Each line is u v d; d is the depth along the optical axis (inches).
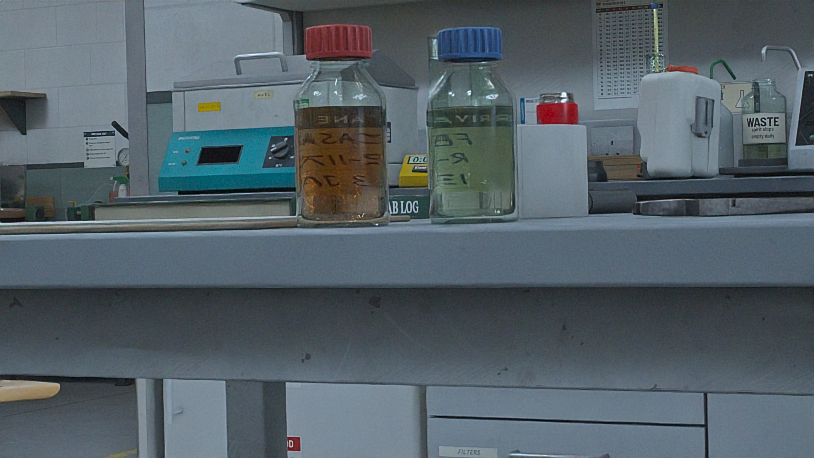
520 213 40.05
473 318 31.33
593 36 134.71
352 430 117.98
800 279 27.28
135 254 32.96
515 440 111.11
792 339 28.74
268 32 148.59
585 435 108.96
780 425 103.39
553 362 30.65
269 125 120.43
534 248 29.29
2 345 36.18
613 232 28.65
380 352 32.20
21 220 364.97
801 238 27.26
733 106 125.95
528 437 110.70
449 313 31.54
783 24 128.07
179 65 152.74
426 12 141.13
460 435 112.84
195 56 151.97
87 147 359.00
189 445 123.95
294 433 120.03
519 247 29.41
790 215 34.11
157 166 154.03
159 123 153.83
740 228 27.69
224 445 122.63
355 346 32.43
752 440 104.17
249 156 119.74
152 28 153.94
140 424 125.11
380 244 30.60
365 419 117.51
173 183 121.84
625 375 30.06
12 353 36.07
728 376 29.24
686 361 29.56
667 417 106.52
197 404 123.57
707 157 107.88
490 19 138.61
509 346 31.03
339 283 31.00
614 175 121.82
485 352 31.24
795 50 127.71
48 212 360.21
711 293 29.34
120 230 34.66
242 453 56.38
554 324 30.63
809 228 27.20
